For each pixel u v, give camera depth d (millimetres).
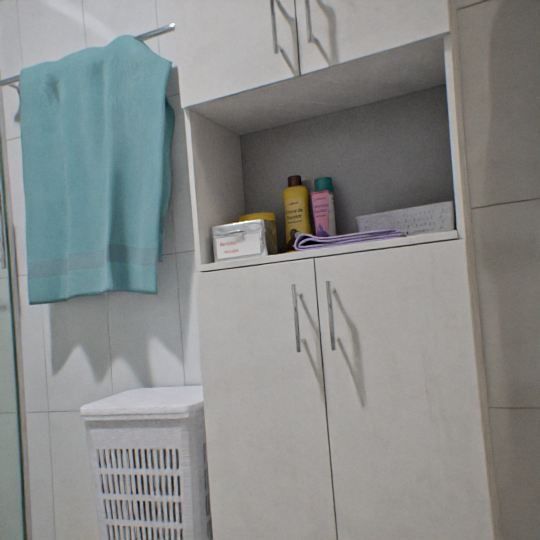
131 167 1787
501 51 1420
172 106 1824
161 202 1750
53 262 1922
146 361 1881
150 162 1723
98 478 1577
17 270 2118
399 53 1234
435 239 1172
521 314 1407
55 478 2052
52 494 2058
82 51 1855
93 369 1975
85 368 1990
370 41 1224
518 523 1419
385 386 1219
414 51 1233
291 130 1641
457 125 1180
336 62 1256
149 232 1728
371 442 1234
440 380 1172
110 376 1944
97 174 1834
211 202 1507
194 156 1442
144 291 1761
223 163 1594
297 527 1310
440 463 1175
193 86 1411
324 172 1601
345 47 1247
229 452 1382
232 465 1379
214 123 1562
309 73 1289
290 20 1300
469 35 1450
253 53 1340
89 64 1821
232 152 1655
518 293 1409
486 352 1441
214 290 1394
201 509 1487
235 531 1378
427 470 1186
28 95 1934
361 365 1241
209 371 1403
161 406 1479
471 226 1420
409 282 1195
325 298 1273
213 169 1534
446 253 1164
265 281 1335
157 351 1862
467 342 1149
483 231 1440
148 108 1727
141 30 1869
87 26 1962
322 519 1284
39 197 1922
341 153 1579
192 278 1802
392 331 1211
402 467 1207
